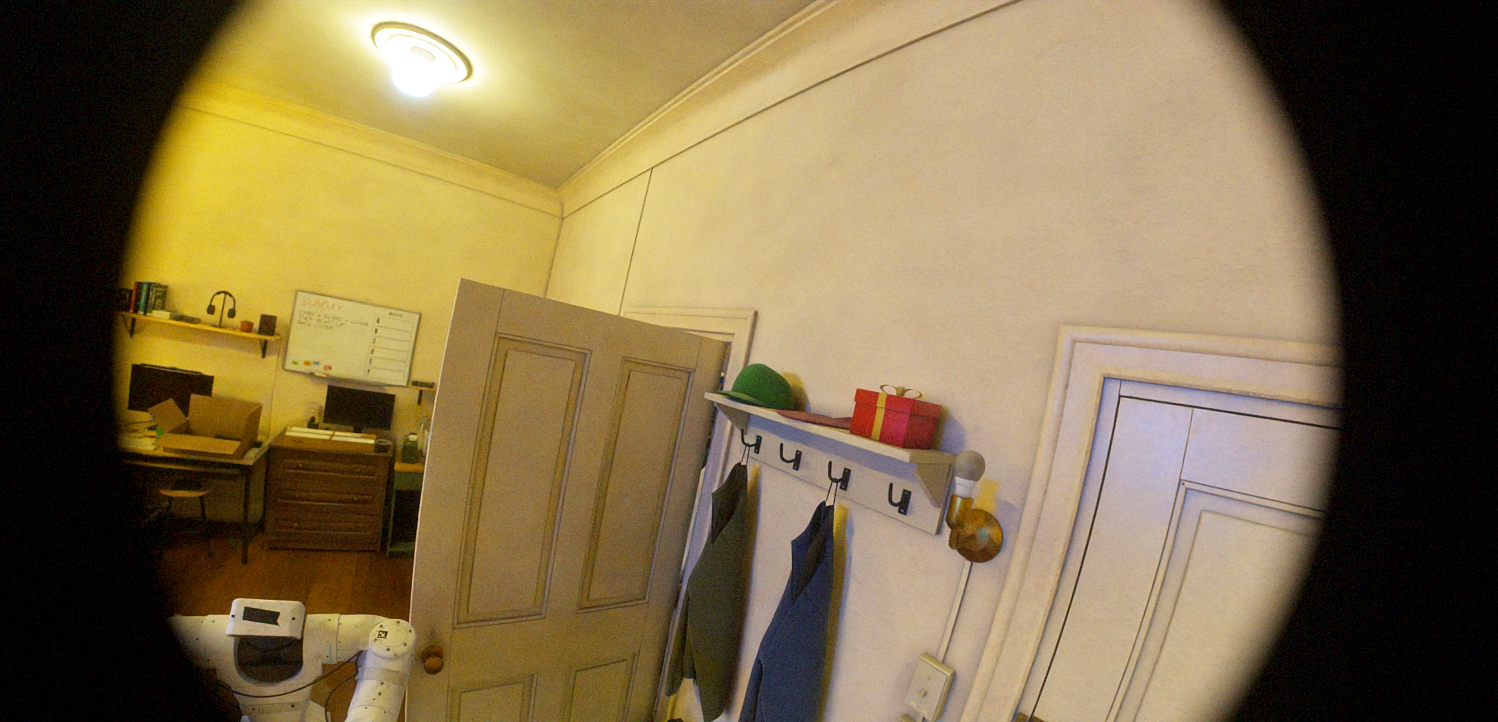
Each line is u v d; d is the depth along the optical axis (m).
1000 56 0.957
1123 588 0.638
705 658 1.280
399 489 2.977
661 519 1.559
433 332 3.492
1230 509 0.549
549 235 3.961
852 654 1.026
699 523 1.589
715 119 1.975
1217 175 0.603
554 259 3.995
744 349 1.535
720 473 1.532
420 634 1.091
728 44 1.619
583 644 1.414
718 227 1.841
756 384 1.224
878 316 1.149
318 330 2.979
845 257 1.271
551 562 1.320
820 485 1.182
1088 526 0.703
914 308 1.068
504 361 1.183
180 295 2.397
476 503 1.176
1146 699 0.571
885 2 1.189
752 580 1.345
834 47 1.390
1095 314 0.750
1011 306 0.882
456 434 1.116
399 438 3.414
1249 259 0.561
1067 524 0.720
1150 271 0.682
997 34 0.966
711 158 1.993
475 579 1.184
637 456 1.471
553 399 1.276
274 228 2.720
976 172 0.982
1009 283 0.891
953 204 1.021
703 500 1.591
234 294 2.614
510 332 1.174
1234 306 0.574
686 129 2.175
